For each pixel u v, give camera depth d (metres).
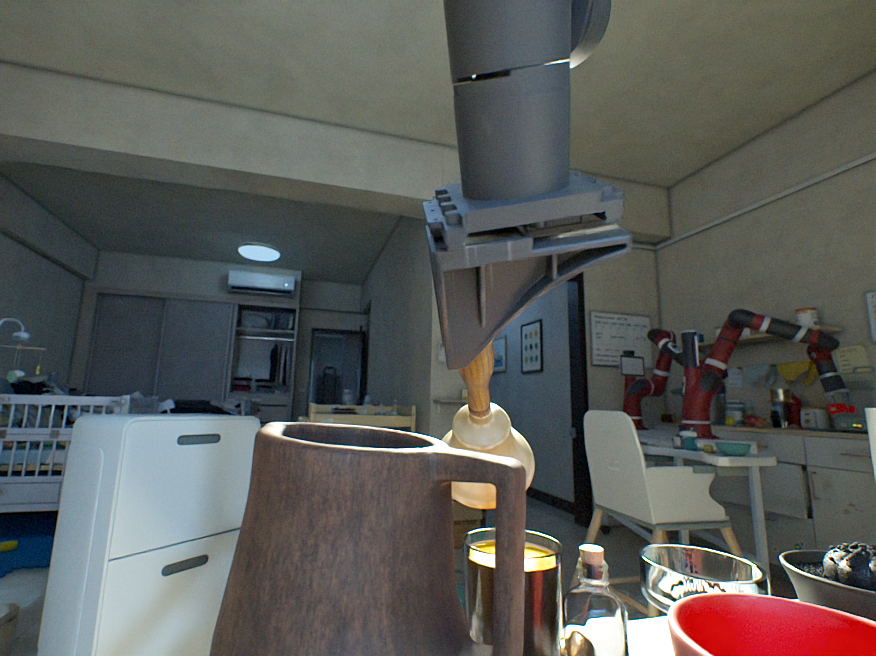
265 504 0.203
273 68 2.744
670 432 3.002
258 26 2.439
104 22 2.438
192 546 1.566
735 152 3.470
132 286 6.236
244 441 1.771
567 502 4.067
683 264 3.871
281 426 0.275
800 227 2.973
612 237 0.218
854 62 2.585
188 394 6.232
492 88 0.197
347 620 0.182
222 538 1.663
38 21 2.442
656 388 3.301
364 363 7.621
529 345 4.938
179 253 6.294
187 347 6.324
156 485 1.480
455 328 0.258
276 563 0.191
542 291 0.237
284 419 6.606
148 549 1.445
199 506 1.598
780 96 2.878
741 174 3.408
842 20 2.312
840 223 2.751
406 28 2.428
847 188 2.729
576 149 3.524
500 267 0.240
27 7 2.355
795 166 3.032
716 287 3.546
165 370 6.200
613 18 2.334
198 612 1.567
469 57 0.196
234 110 3.094
